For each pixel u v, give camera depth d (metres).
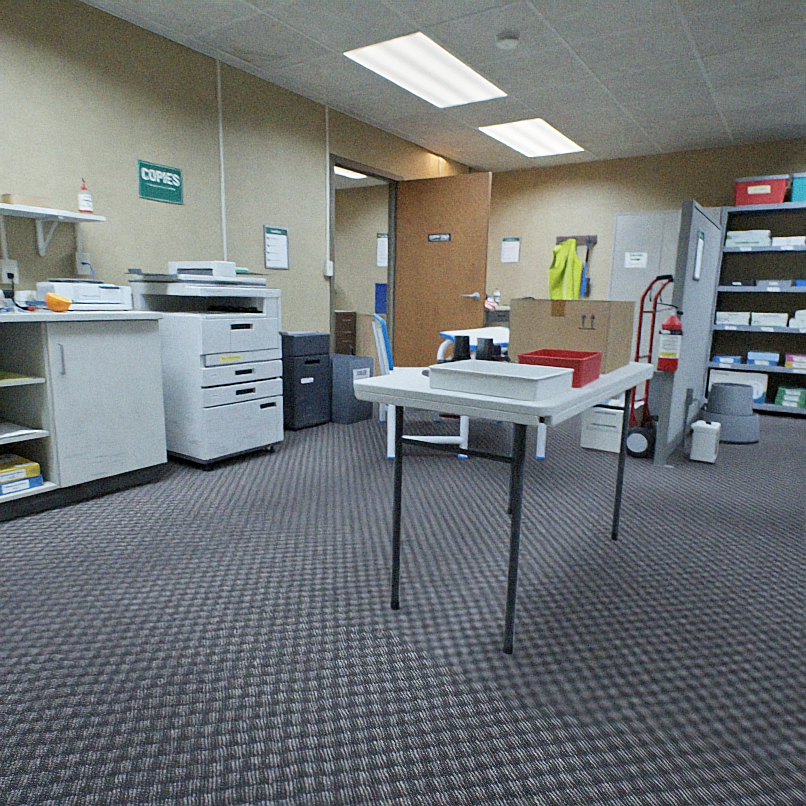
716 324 5.316
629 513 2.727
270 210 4.191
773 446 4.078
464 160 6.229
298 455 3.574
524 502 2.840
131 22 3.209
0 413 2.822
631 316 2.237
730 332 5.633
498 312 6.330
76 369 2.585
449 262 5.233
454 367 1.696
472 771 1.225
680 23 3.084
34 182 2.912
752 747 1.313
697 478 3.295
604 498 2.925
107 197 3.218
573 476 3.277
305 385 4.202
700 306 3.957
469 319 5.208
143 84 3.310
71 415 2.592
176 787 1.171
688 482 3.218
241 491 2.905
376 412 4.942
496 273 6.916
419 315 5.480
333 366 4.443
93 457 2.698
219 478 3.100
